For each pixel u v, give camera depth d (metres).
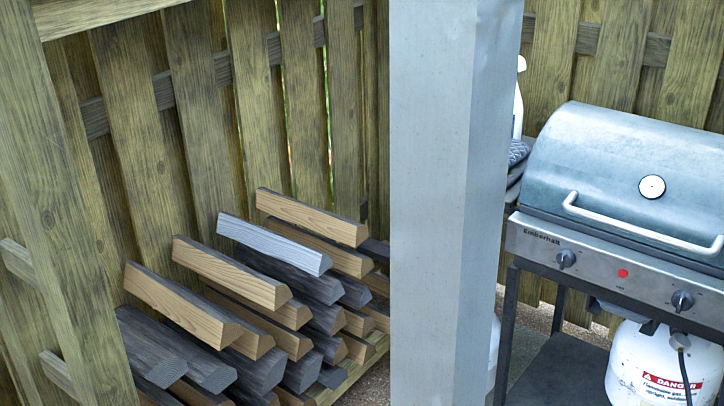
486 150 0.469
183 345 1.721
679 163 1.598
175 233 1.978
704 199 1.538
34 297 1.543
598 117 1.771
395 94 0.464
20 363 1.609
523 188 1.775
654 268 1.572
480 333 0.572
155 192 1.873
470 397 0.601
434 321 0.538
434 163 0.469
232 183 2.184
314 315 2.031
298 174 2.349
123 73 1.679
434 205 0.485
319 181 2.458
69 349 1.335
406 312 0.555
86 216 1.221
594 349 2.375
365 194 2.829
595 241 1.670
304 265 1.890
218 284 2.014
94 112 1.668
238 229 2.023
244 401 1.923
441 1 0.411
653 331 1.707
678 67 1.962
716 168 1.561
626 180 1.631
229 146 2.123
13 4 1.008
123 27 1.641
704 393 1.873
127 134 1.743
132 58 1.687
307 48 2.190
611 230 1.659
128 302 1.916
